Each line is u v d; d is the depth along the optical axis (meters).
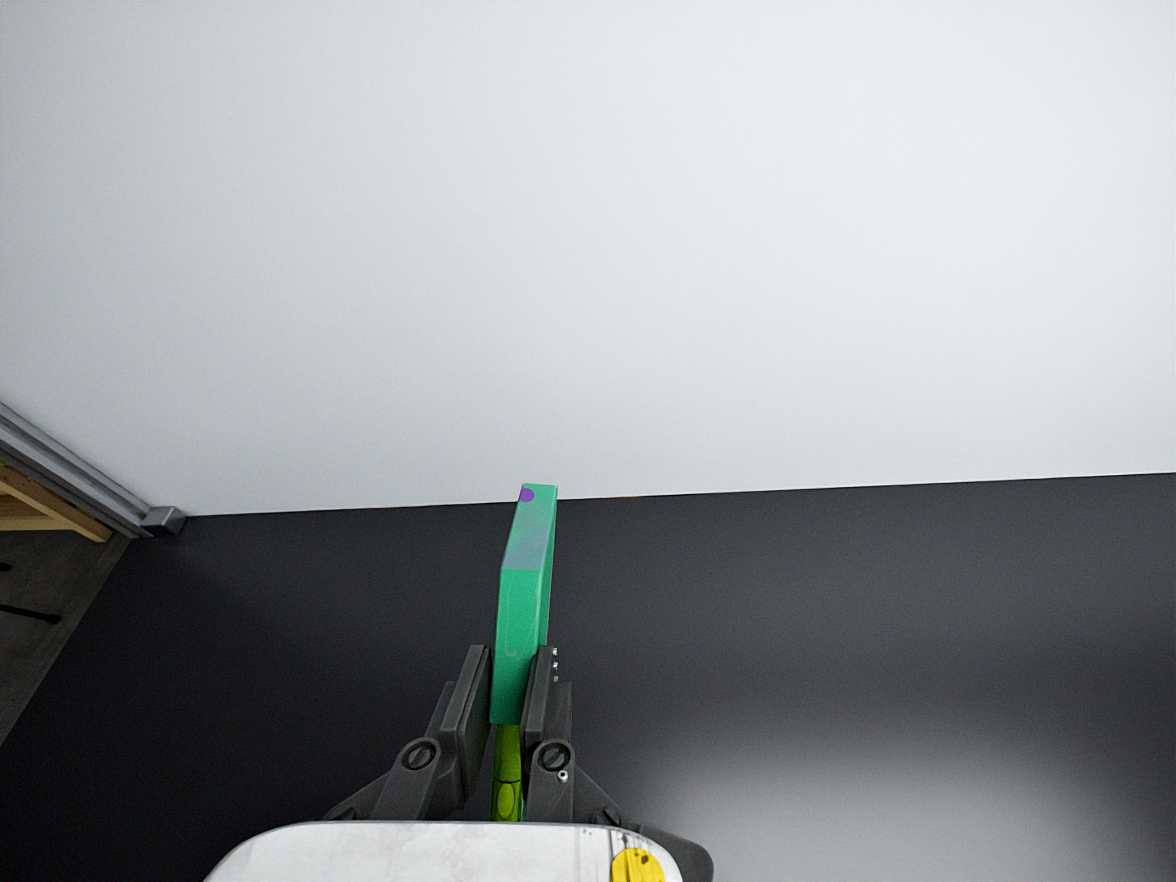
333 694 0.489
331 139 0.298
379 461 0.550
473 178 0.317
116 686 0.504
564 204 0.331
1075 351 0.443
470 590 0.550
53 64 0.267
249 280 0.371
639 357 0.438
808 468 0.577
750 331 0.418
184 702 0.491
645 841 0.105
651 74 0.276
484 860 0.100
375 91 0.279
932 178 0.323
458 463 0.556
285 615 0.542
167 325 0.401
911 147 0.308
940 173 0.320
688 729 0.455
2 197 0.320
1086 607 0.506
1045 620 0.500
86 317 0.393
